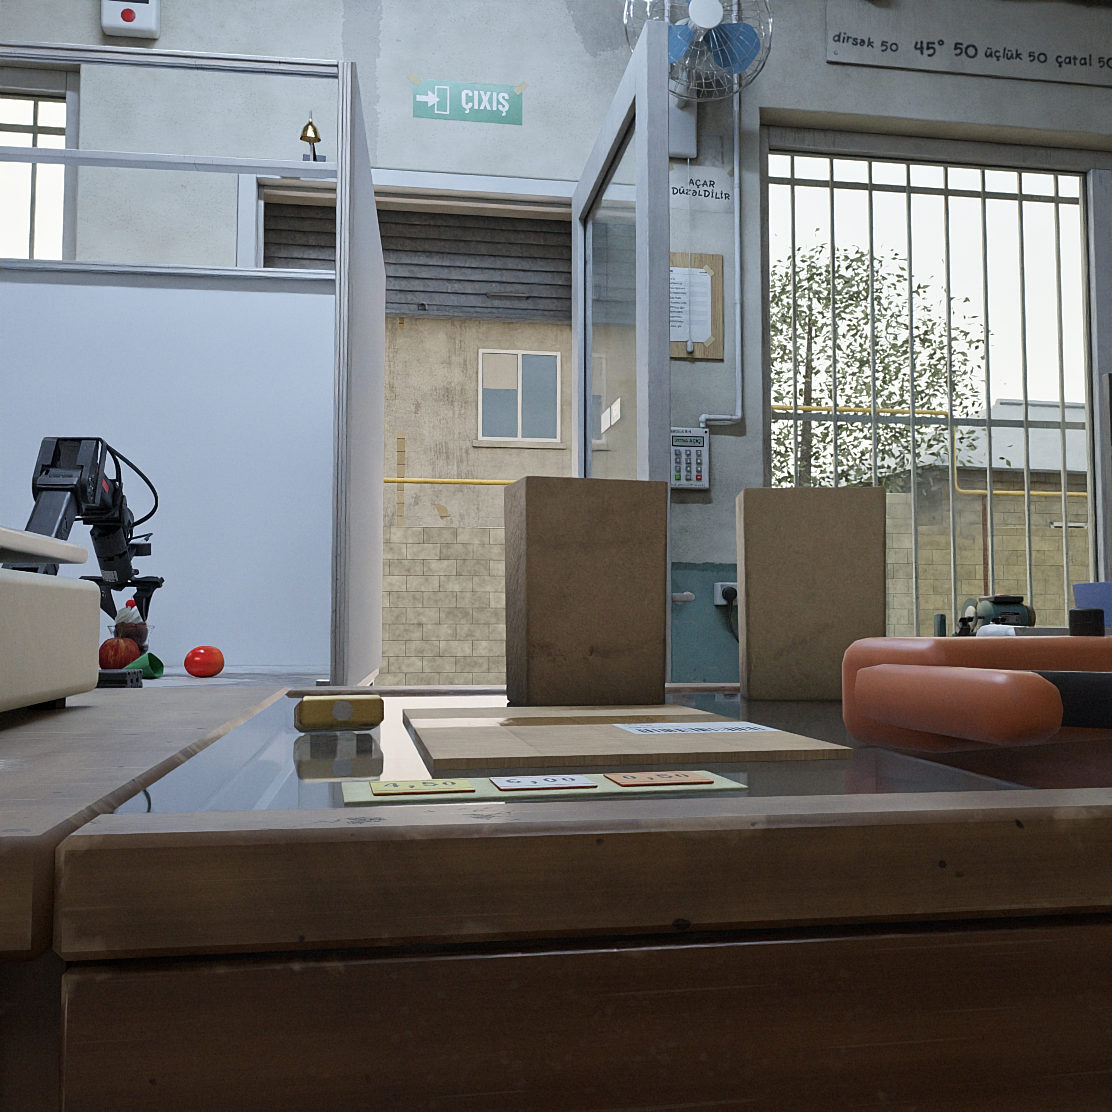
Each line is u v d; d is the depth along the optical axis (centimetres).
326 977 27.1
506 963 27.8
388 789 34.0
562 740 46.3
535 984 27.9
